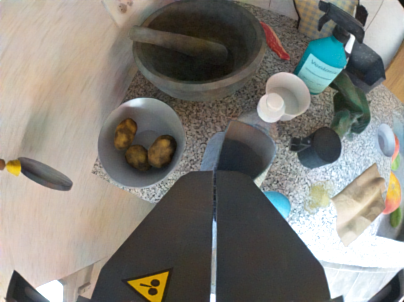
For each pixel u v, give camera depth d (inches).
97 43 12.16
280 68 18.01
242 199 3.22
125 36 14.80
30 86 8.15
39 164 9.81
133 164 15.79
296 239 2.41
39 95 9.17
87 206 18.67
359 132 14.57
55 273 14.15
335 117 15.17
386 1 5.95
